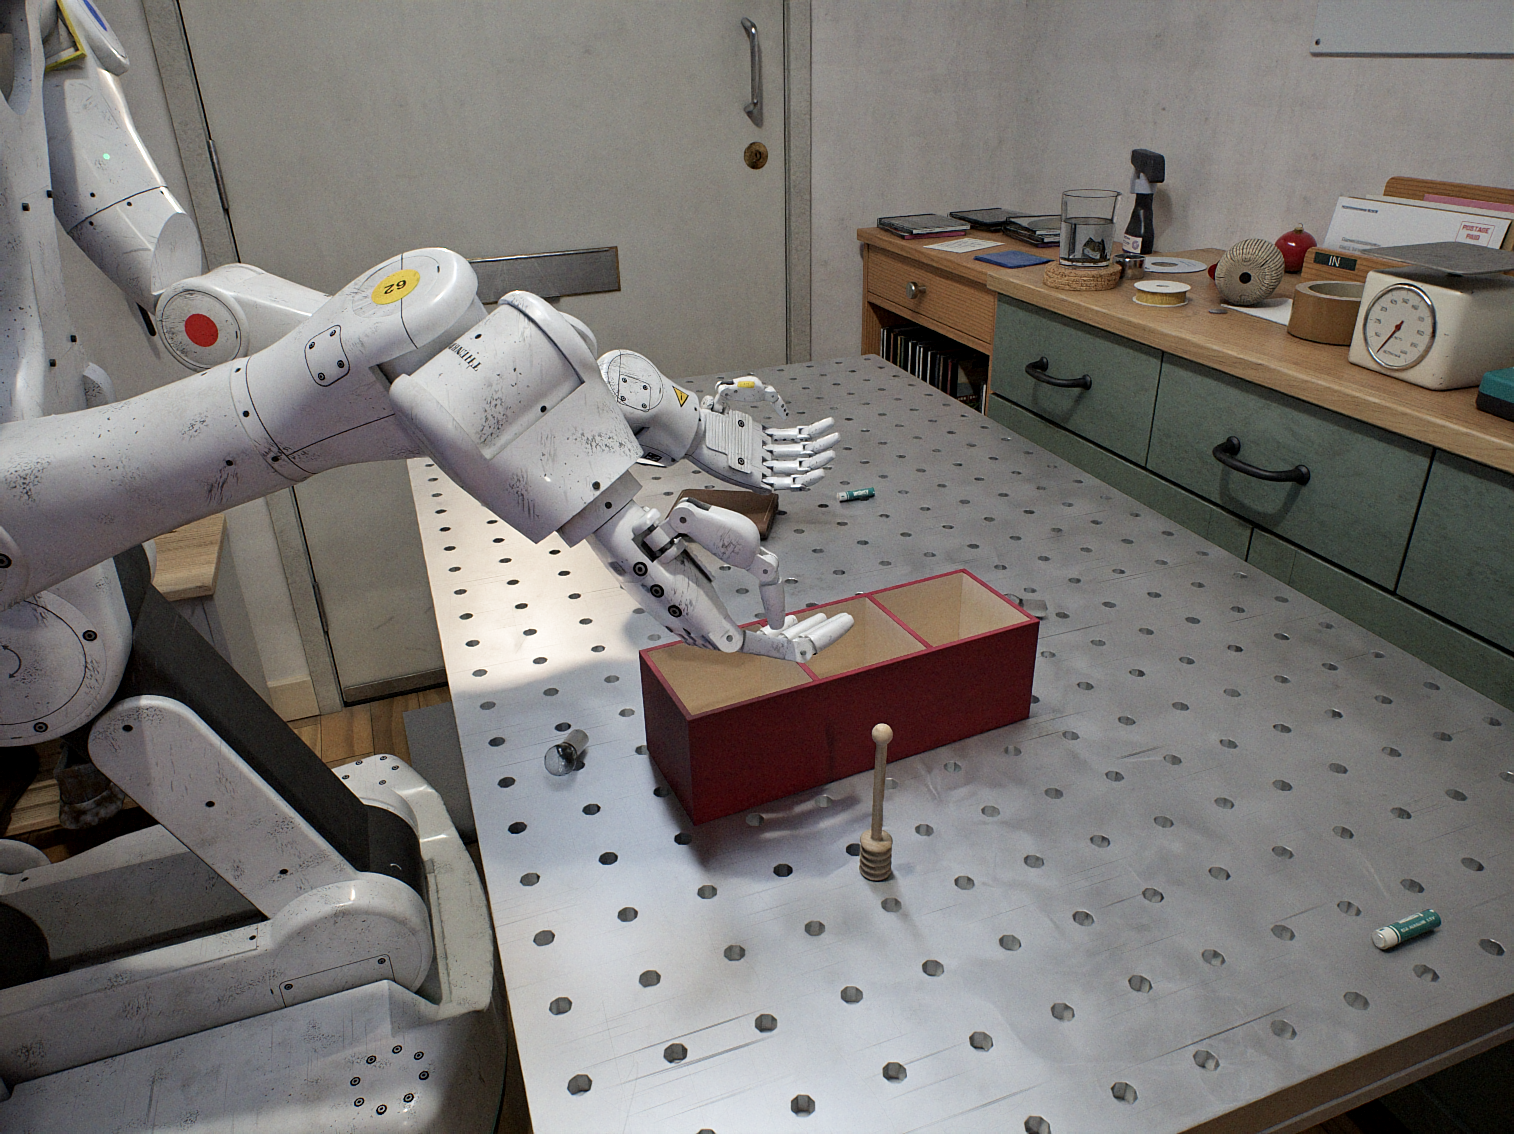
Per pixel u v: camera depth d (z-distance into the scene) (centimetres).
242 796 91.5
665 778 74.2
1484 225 115.3
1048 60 196.4
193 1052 92.5
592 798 72.6
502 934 61.7
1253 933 60.6
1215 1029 54.8
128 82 154.1
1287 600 96.0
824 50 189.2
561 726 80.9
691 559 58.1
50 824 167.3
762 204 196.7
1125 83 178.9
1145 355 127.0
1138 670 85.9
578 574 103.1
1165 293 131.3
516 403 54.8
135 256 90.9
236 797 91.3
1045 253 175.3
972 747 76.9
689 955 60.0
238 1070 90.8
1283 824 68.8
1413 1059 55.8
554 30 171.9
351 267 175.2
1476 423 91.2
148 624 87.5
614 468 56.2
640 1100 51.8
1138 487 132.5
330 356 57.3
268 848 94.5
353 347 56.7
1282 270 127.6
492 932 112.6
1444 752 75.3
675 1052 55.1
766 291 204.1
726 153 190.3
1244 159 158.5
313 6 158.6
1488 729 77.6
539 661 89.7
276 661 198.3
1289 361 109.1
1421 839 67.3
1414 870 64.9
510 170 178.1
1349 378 103.5
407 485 193.8
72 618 77.2
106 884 104.5
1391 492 99.1
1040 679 84.8
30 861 105.5
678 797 72.0
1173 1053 53.6
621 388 97.1
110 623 78.6
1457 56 126.4
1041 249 178.6
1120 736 77.7
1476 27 122.9
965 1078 52.6
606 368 96.9
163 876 106.3
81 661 78.7
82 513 59.6
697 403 103.2
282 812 93.5
